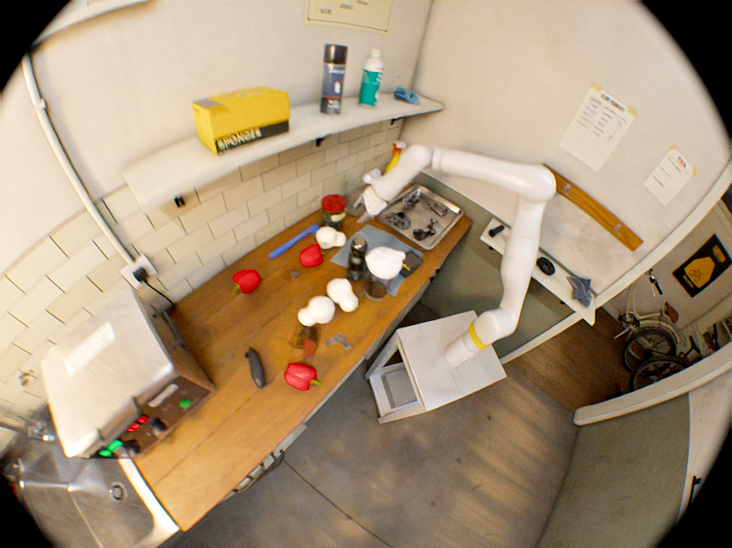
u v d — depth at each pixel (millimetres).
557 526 925
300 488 1125
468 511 1107
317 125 565
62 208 309
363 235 1054
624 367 1847
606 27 343
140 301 472
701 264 1153
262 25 400
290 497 1086
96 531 372
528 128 808
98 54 201
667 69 263
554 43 521
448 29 726
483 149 1003
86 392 315
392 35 695
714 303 1099
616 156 612
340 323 803
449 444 1366
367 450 1306
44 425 357
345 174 1106
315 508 1068
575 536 746
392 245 1048
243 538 894
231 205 713
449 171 583
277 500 1064
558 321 1216
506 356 1660
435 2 664
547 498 1128
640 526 417
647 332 1570
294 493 1103
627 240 727
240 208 751
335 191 1130
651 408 888
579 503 927
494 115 870
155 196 339
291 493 1101
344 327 797
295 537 951
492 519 1068
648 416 876
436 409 1500
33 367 341
